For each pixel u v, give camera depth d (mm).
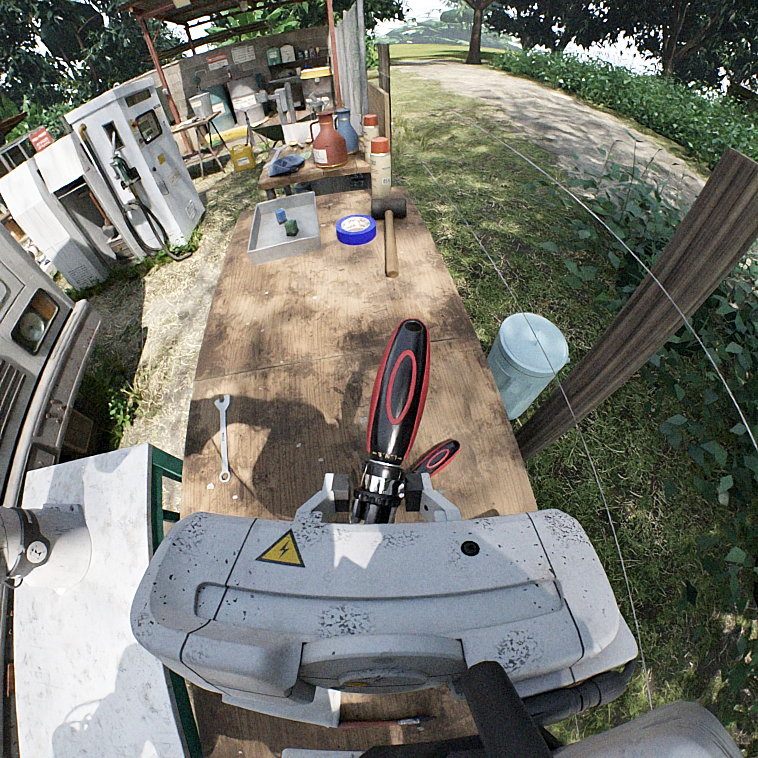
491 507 438
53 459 843
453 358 583
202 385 566
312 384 561
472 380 557
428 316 640
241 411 535
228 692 70
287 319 648
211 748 225
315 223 847
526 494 445
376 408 175
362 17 1650
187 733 229
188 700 275
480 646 73
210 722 250
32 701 176
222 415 526
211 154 3020
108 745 176
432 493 157
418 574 102
